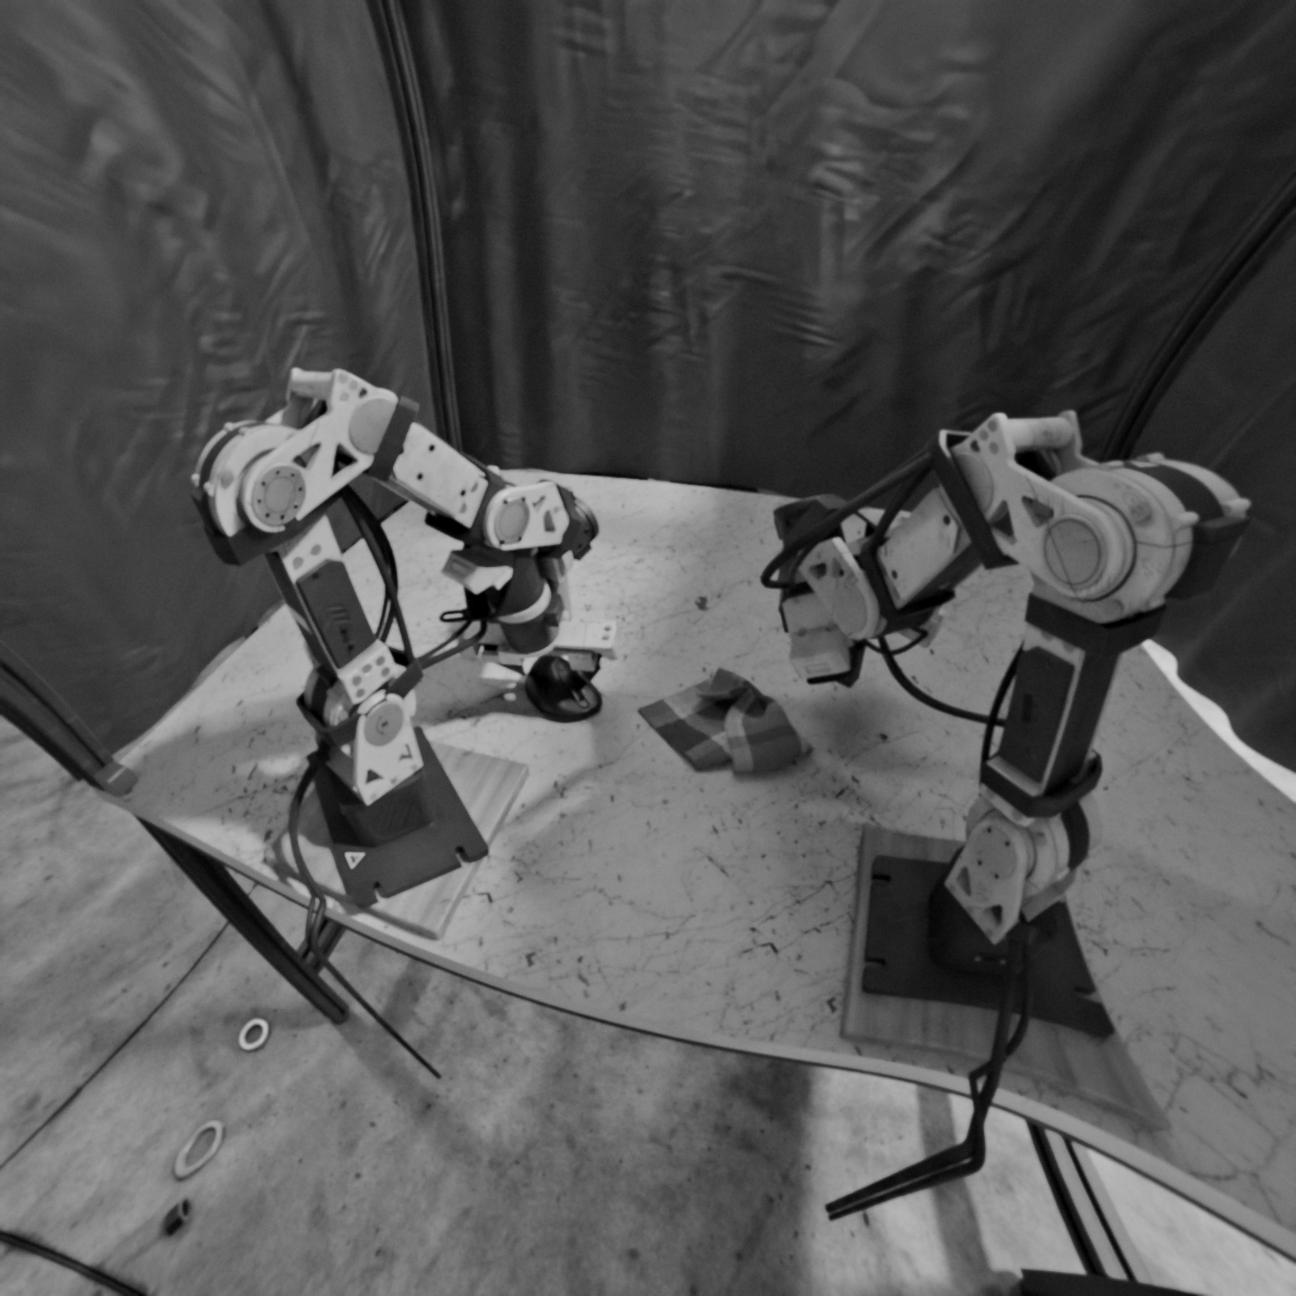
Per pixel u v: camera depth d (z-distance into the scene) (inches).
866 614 16.53
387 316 38.14
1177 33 25.48
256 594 32.88
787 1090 36.36
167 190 22.64
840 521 13.53
